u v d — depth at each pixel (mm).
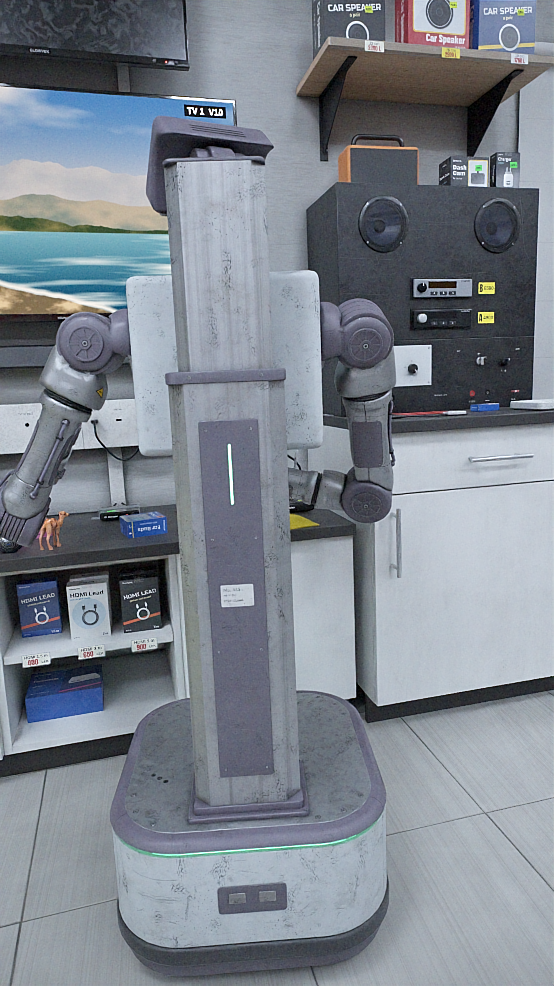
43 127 1584
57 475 1528
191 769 1076
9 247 1605
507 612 1660
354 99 1864
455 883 1148
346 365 1066
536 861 1192
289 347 960
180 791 1019
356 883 944
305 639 1592
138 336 946
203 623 902
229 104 1684
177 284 846
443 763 1497
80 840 1297
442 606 1608
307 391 972
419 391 1781
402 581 1568
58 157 1602
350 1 1660
